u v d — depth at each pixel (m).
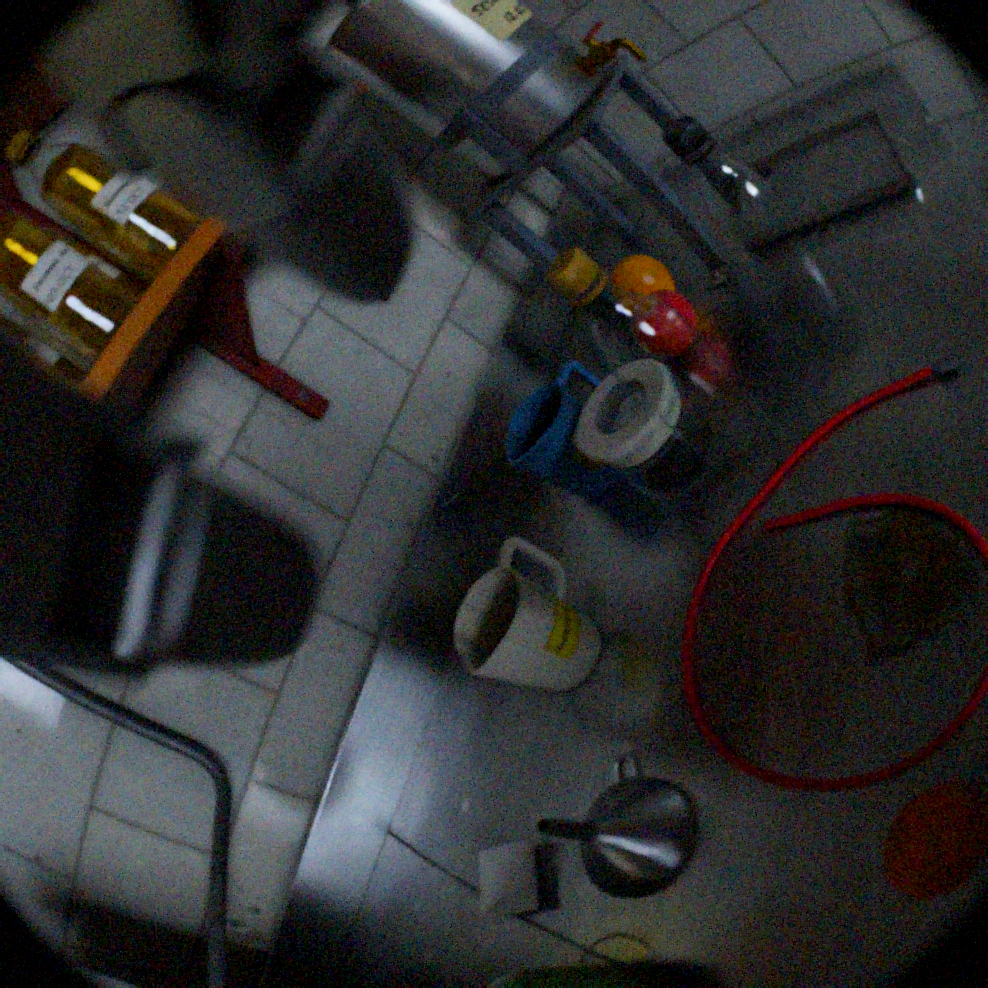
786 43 0.566
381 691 0.592
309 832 0.511
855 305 0.426
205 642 0.054
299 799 0.524
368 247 0.077
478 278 0.782
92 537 0.051
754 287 0.552
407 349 0.695
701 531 0.462
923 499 0.300
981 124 0.487
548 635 0.446
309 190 0.063
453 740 0.567
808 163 0.559
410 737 0.601
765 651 0.358
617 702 0.438
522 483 0.723
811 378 0.438
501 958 0.358
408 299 0.706
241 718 0.508
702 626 0.413
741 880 0.273
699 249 0.601
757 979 0.217
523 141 0.552
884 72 0.502
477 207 0.645
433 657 0.637
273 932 0.457
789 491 0.408
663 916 0.294
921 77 0.489
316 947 0.472
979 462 0.278
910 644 0.271
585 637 0.473
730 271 0.599
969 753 0.205
